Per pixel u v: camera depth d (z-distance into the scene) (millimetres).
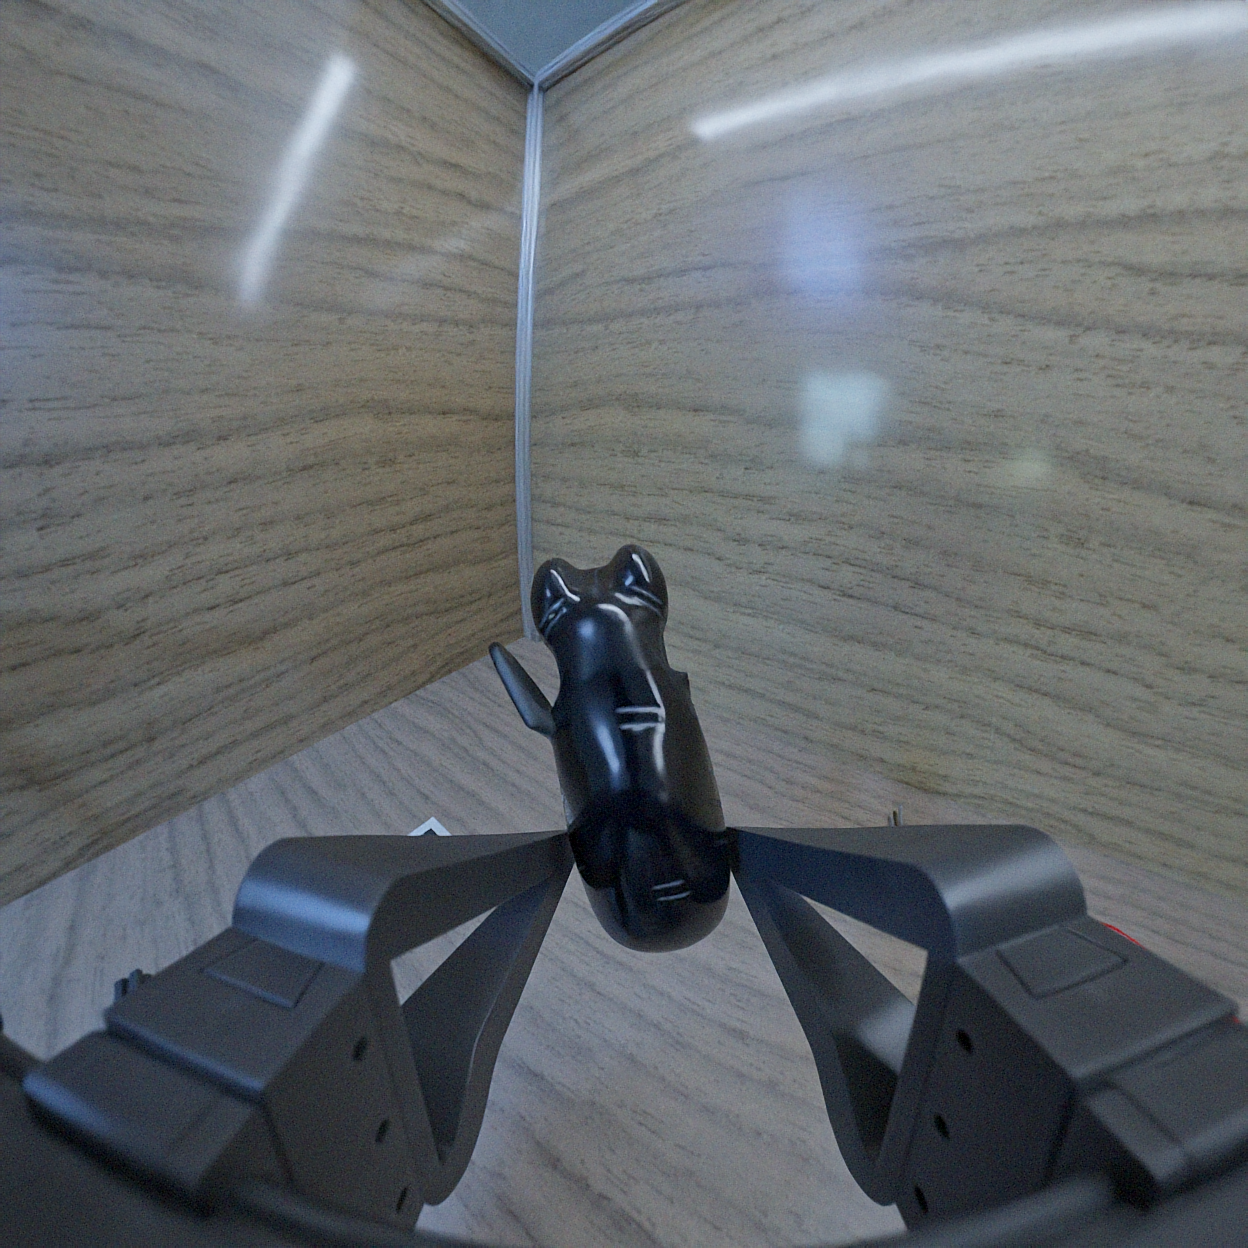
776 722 555
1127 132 131
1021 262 214
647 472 542
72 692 213
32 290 131
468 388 530
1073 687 299
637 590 81
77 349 166
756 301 373
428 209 359
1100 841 302
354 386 391
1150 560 226
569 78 344
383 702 561
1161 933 208
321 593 439
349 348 366
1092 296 192
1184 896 230
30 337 140
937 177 220
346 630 483
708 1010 235
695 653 599
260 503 343
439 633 627
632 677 76
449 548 600
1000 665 348
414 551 548
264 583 370
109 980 158
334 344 350
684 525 538
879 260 284
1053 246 194
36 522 174
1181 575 211
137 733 267
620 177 382
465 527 614
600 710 74
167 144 154
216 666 336
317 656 452
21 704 180
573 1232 110
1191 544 200
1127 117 126
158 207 170
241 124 183
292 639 416
